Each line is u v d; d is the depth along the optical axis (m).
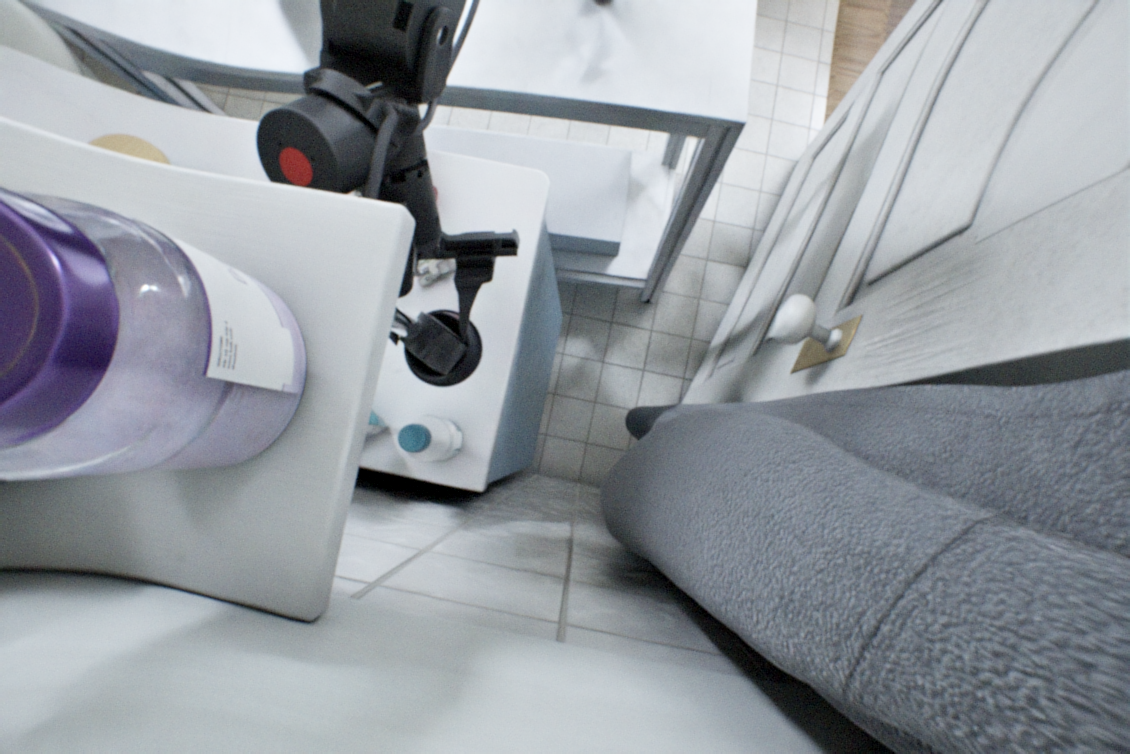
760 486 0.241
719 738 0.221
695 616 0.405
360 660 0.227
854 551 0.163
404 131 0.361
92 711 0.165
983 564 0.119
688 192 0.871
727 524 0.250
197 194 0.263
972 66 0.580
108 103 0.690
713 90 0.671
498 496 0.868
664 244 1.100
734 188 1.581
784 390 0.683
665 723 0.227
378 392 0.667
